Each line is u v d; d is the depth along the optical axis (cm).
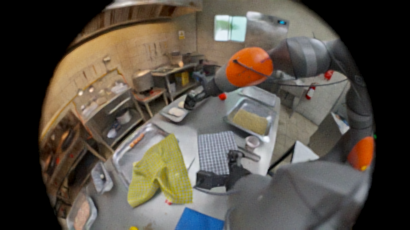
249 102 66.2
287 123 185.0
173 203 31.9
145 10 59.6
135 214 27.6
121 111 153.7
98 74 89.3
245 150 44.6
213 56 243.3
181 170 39.2
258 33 99.6
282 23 62.4
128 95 117.5
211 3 107.1
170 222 27.7
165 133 48.6
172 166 39.9
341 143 23.9
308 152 54.8
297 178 5.1
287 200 5.0
